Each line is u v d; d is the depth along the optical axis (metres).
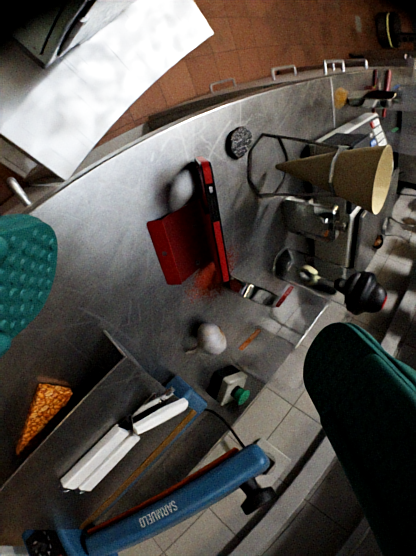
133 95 0.301
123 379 0.253
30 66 0.182
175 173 0.260
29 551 0.242
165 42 0.278
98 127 0.294
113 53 0.242
